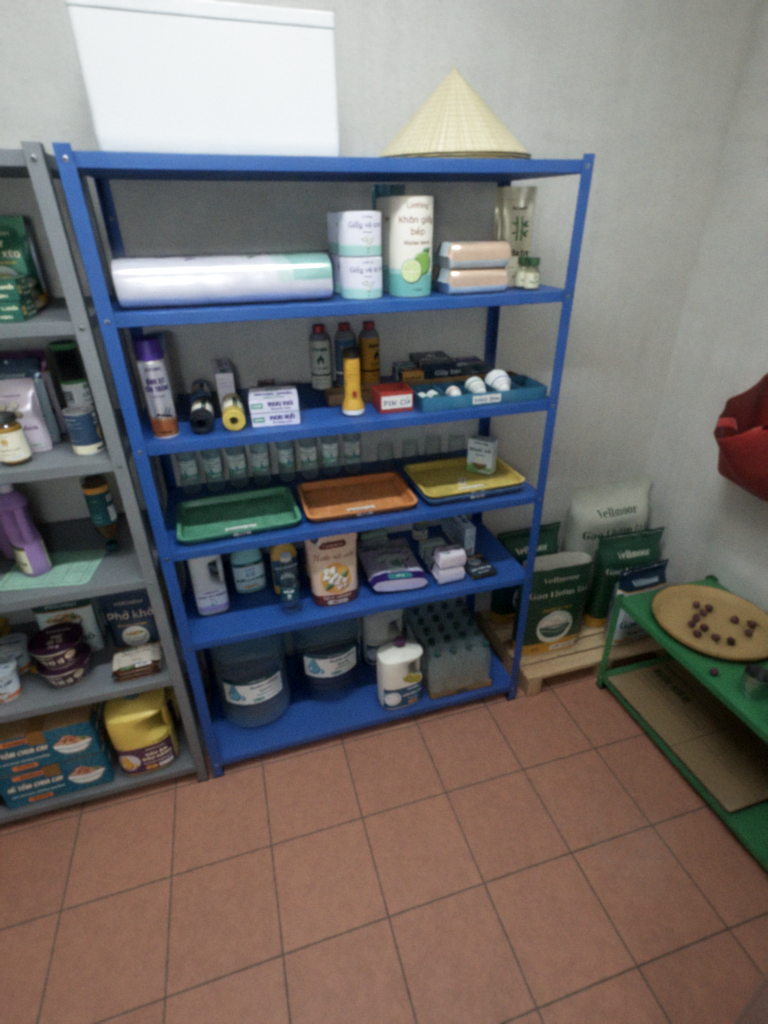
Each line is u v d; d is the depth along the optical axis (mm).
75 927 1556
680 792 1889
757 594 2025
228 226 1576
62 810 1856
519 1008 1389
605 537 2274
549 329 2024
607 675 2267
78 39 1024
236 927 1548
